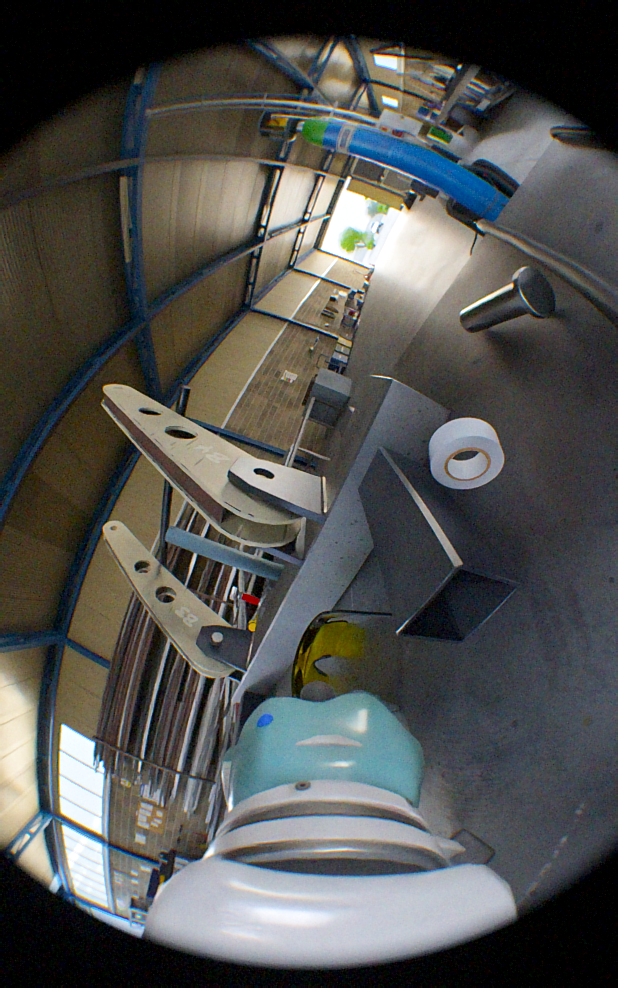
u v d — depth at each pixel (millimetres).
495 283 196
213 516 332
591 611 71
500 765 70
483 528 169
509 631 115
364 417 299
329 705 84
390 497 211
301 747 60
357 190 9660
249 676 545
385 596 272
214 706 3956
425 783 102
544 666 83
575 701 57
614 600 61
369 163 3727
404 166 530
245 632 623
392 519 195
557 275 97
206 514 335
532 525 126
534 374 142
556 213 77
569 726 52
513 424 161
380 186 8992
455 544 128
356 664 268
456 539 134
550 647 85
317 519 326
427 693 153
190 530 5254
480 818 53
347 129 387
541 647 90
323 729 69
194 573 5109
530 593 112
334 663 321
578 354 99
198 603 661
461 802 71
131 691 3527
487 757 80
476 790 70
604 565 72
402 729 74
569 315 102
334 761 53
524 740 68
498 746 79
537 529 121
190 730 3499
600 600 68
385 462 246
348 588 378
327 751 58
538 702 75
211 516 332
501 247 179
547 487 121
